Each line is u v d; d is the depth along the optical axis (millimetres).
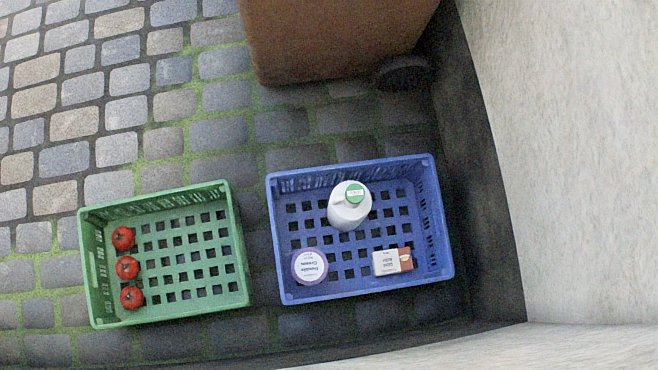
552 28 701
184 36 1405
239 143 1341
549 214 816
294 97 1375
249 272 1244
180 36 1401
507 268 1025
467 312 1281
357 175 1226
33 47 1375
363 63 1264
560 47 691
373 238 1291
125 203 1124
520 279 963
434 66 1270
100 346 1203
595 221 670
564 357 514
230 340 1231
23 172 1288
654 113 499
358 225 1263
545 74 755
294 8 940
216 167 1321
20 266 1230
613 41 553
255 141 1347
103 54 1379
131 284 1230
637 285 571
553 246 812
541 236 855
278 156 1339
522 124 873
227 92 1367
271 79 1276
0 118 1320
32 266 1236
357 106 1379
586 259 705
